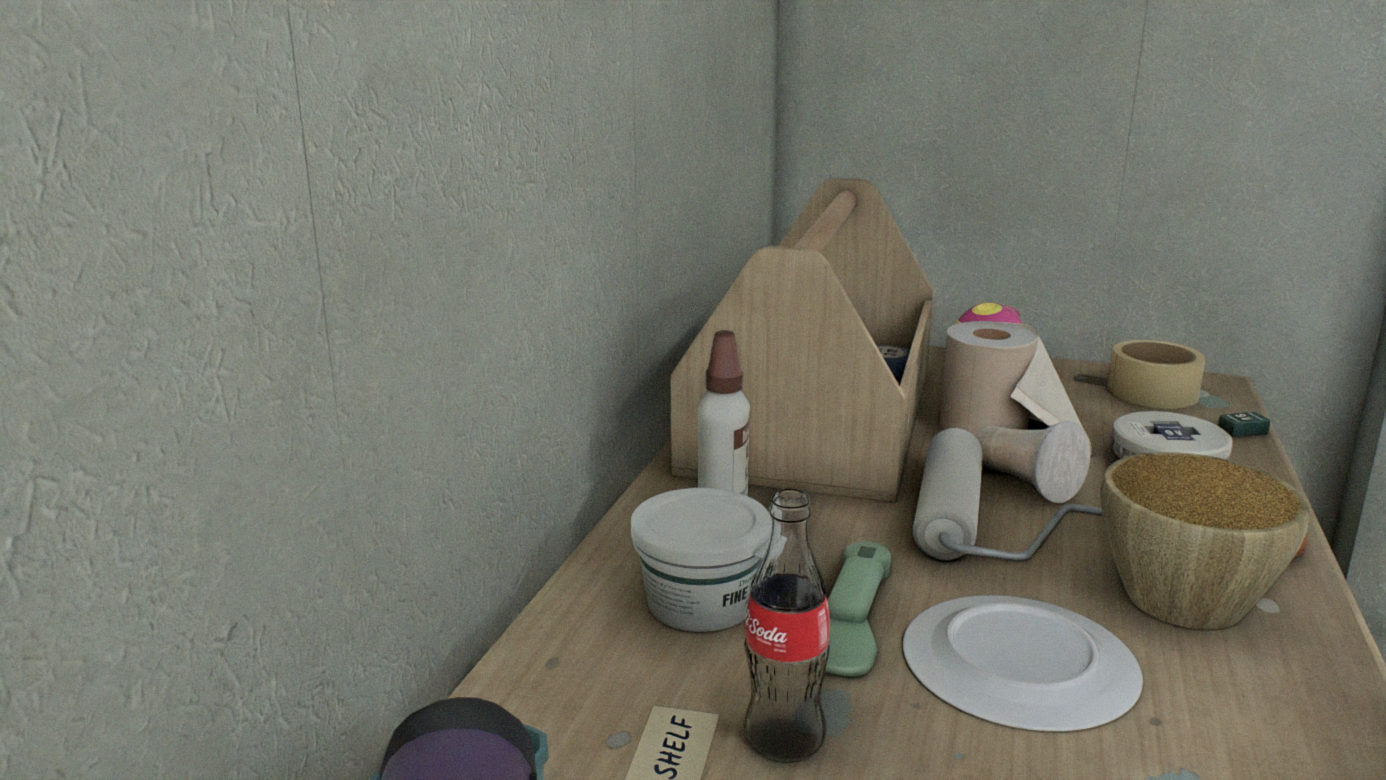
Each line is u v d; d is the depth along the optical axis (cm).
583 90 98.0
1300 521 77.7
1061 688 73.4
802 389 100.9
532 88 88.3
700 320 140.8
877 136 164.9
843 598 82.4
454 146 77.6
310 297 63.9
